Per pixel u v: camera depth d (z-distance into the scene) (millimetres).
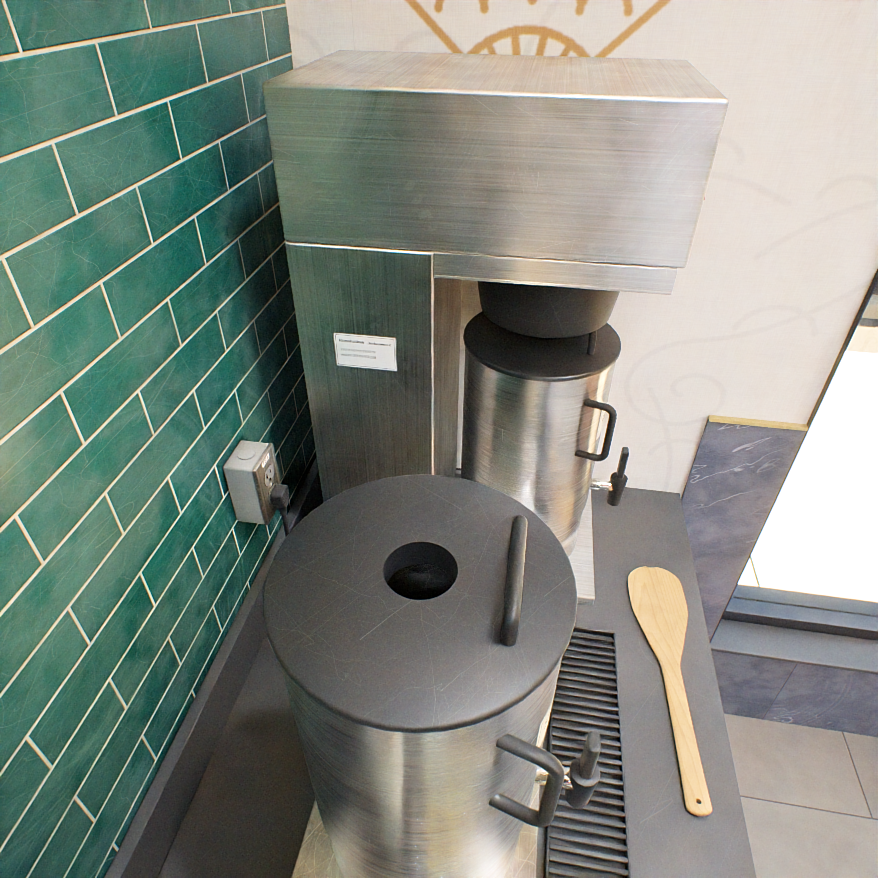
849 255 1059
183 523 833
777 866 1580
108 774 726
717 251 1091
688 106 653
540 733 529
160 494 771
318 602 482
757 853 1602
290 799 893
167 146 710
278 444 1133
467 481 598
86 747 681
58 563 608
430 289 827
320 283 848
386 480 598
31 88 518
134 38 636
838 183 996
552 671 448
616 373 1269
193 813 877
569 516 1118
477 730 433
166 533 794
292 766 929
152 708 805
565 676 1029
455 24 952
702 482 1384
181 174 743
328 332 894
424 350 885
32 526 570
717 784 912
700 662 1068
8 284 516
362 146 731
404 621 465
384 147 728
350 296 853
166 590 809
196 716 885
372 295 846
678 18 903
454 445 1309
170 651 835
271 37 936
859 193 1000
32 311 544
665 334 1200
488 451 1038
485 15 939
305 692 431
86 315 610
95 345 627
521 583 458
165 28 684
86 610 657
